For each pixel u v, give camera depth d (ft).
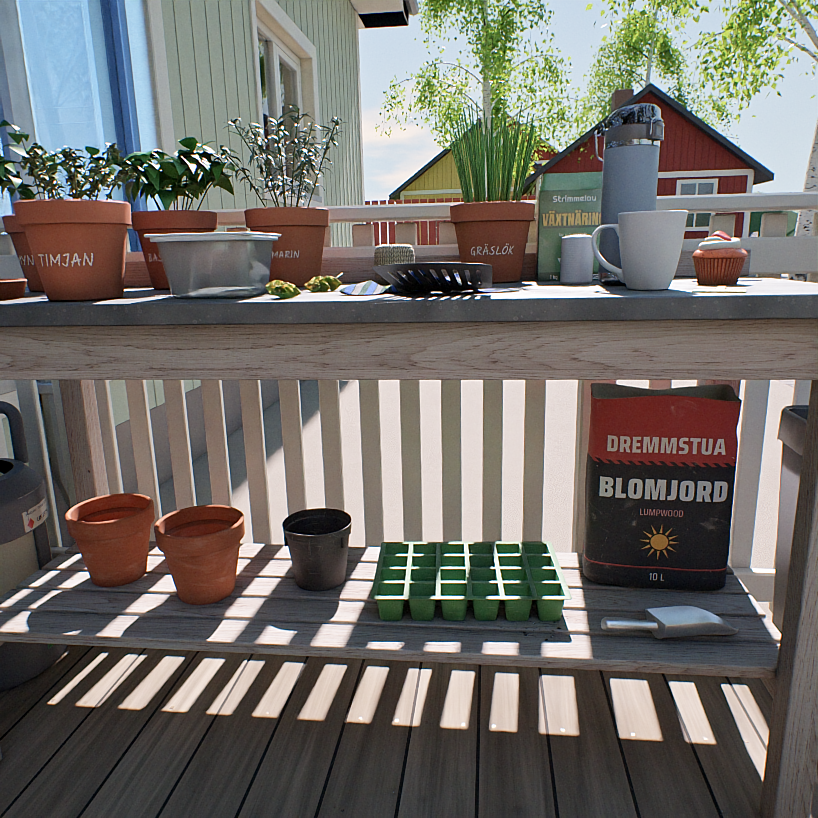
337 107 18.070
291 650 3.469
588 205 3.843
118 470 5.172
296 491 5.023
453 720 4.085
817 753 3.092
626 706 4.176
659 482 3.766
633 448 3.744
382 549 4.169
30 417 5.126
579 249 3.519
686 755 3.765
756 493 4.635
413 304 2.760
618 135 3.165
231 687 4.447
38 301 3.160
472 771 3.683
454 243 4.464
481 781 3.613
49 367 3.118
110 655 4.830
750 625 3.544
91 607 3.876
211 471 5.063
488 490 4.850
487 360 2.879
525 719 4.080
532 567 3.890
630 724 4.018
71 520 3.962
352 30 19.982
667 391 3.996
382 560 4.021
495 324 2.839
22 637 3.642
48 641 3.628
